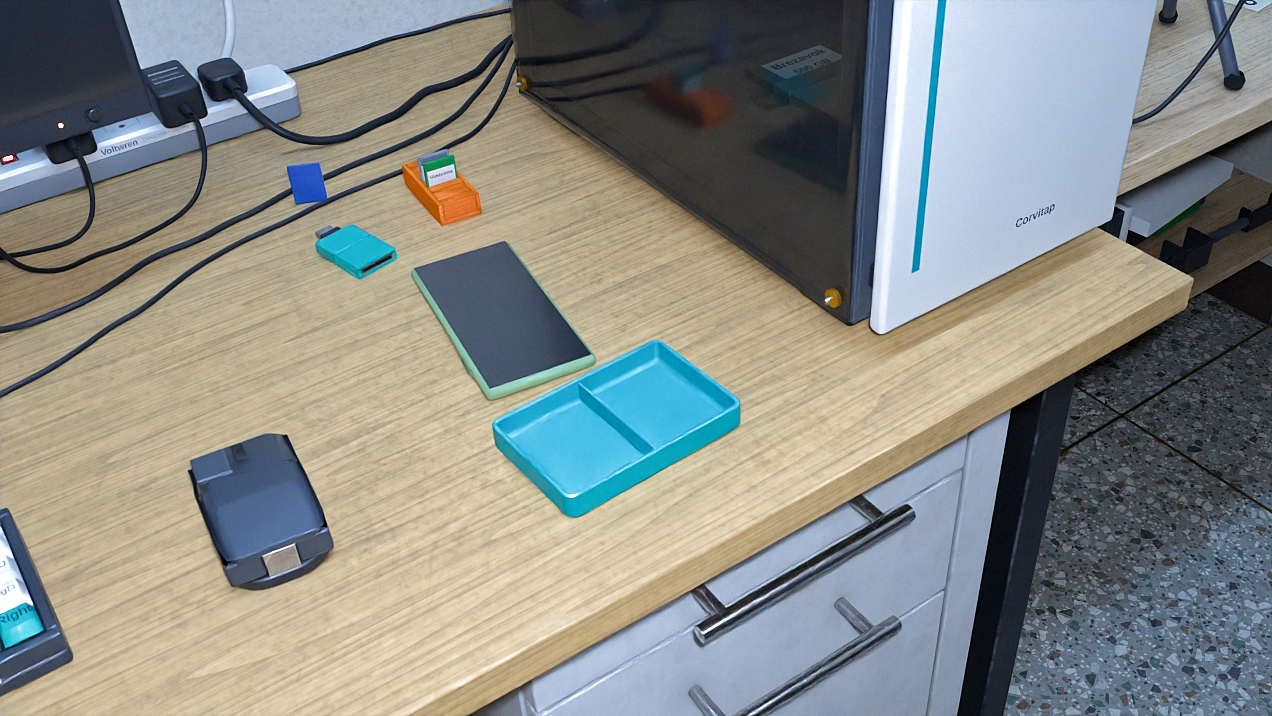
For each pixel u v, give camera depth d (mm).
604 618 613
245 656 595
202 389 760
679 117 839
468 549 642
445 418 726
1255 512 1624
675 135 853
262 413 738
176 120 967
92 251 894
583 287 823
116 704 576
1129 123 764
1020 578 1187
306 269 859
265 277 854
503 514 661
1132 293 785
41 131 731
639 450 689
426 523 659
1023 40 665
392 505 671
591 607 607
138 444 722
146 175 979
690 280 823
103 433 732
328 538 630
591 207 903
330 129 1023
